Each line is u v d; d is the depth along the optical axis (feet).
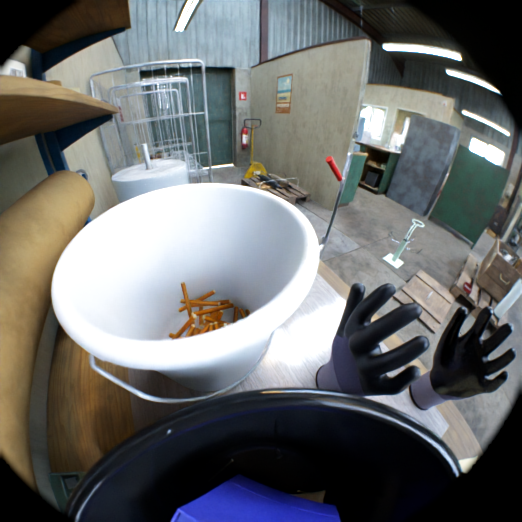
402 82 14.843
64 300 0.411
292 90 8.703
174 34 7.935
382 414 0.333
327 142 8.084
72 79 1.906
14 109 0.288
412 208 9.868
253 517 0.299
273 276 0.995
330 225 3.843
